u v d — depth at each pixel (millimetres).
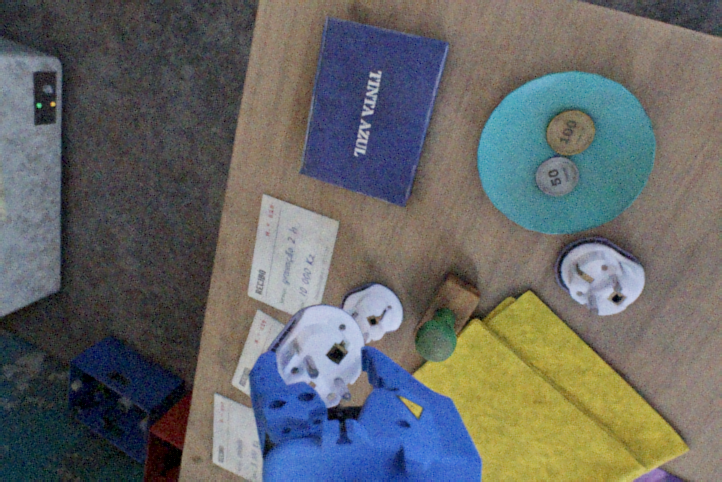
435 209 336
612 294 285
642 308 304
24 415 1888
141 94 1518
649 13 965
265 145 372
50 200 1711
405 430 136
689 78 258
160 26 1413
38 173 1622
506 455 366
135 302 1844
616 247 296
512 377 346
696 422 313
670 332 302
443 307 340
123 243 1765
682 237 283
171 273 1718
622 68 268
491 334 342
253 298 425
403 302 369
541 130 291
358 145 327
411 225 347
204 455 525
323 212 371
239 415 480
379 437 133
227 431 495
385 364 204
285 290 407
